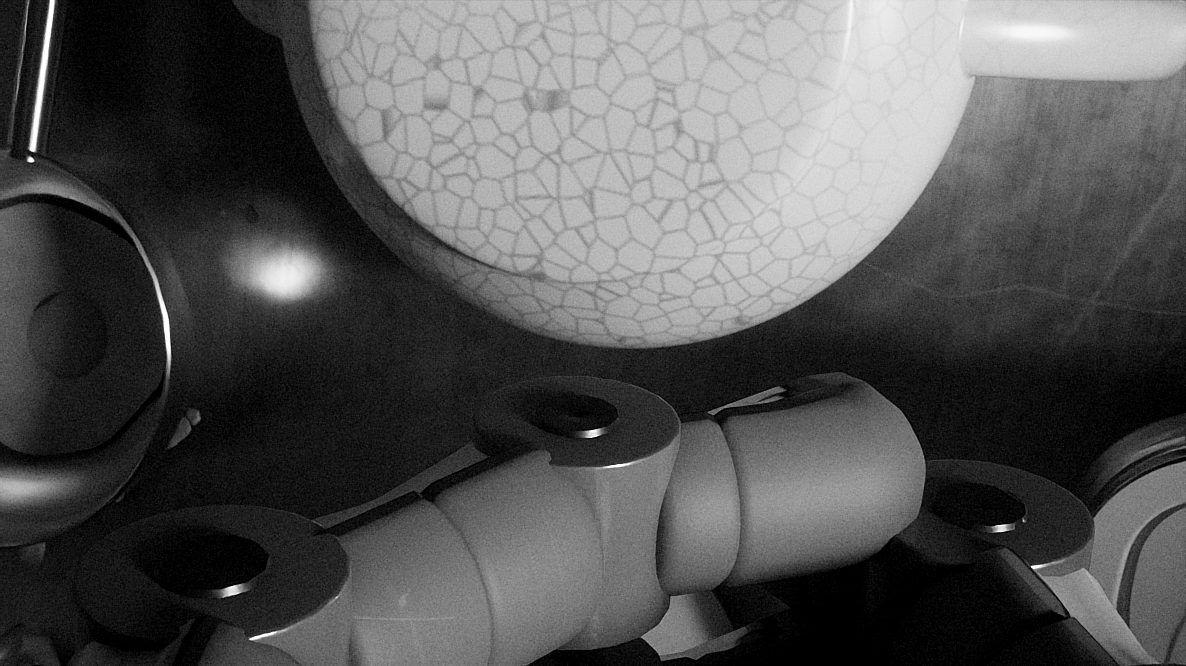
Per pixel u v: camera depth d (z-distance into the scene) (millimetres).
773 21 303
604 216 320
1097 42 318
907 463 150
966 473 161
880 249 387
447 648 128
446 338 424
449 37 322
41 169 434
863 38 304
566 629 138
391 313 427
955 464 163
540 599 134
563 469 138
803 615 165
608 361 412
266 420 444
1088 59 319
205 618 115
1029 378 382
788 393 154
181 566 121
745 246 319
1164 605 322
